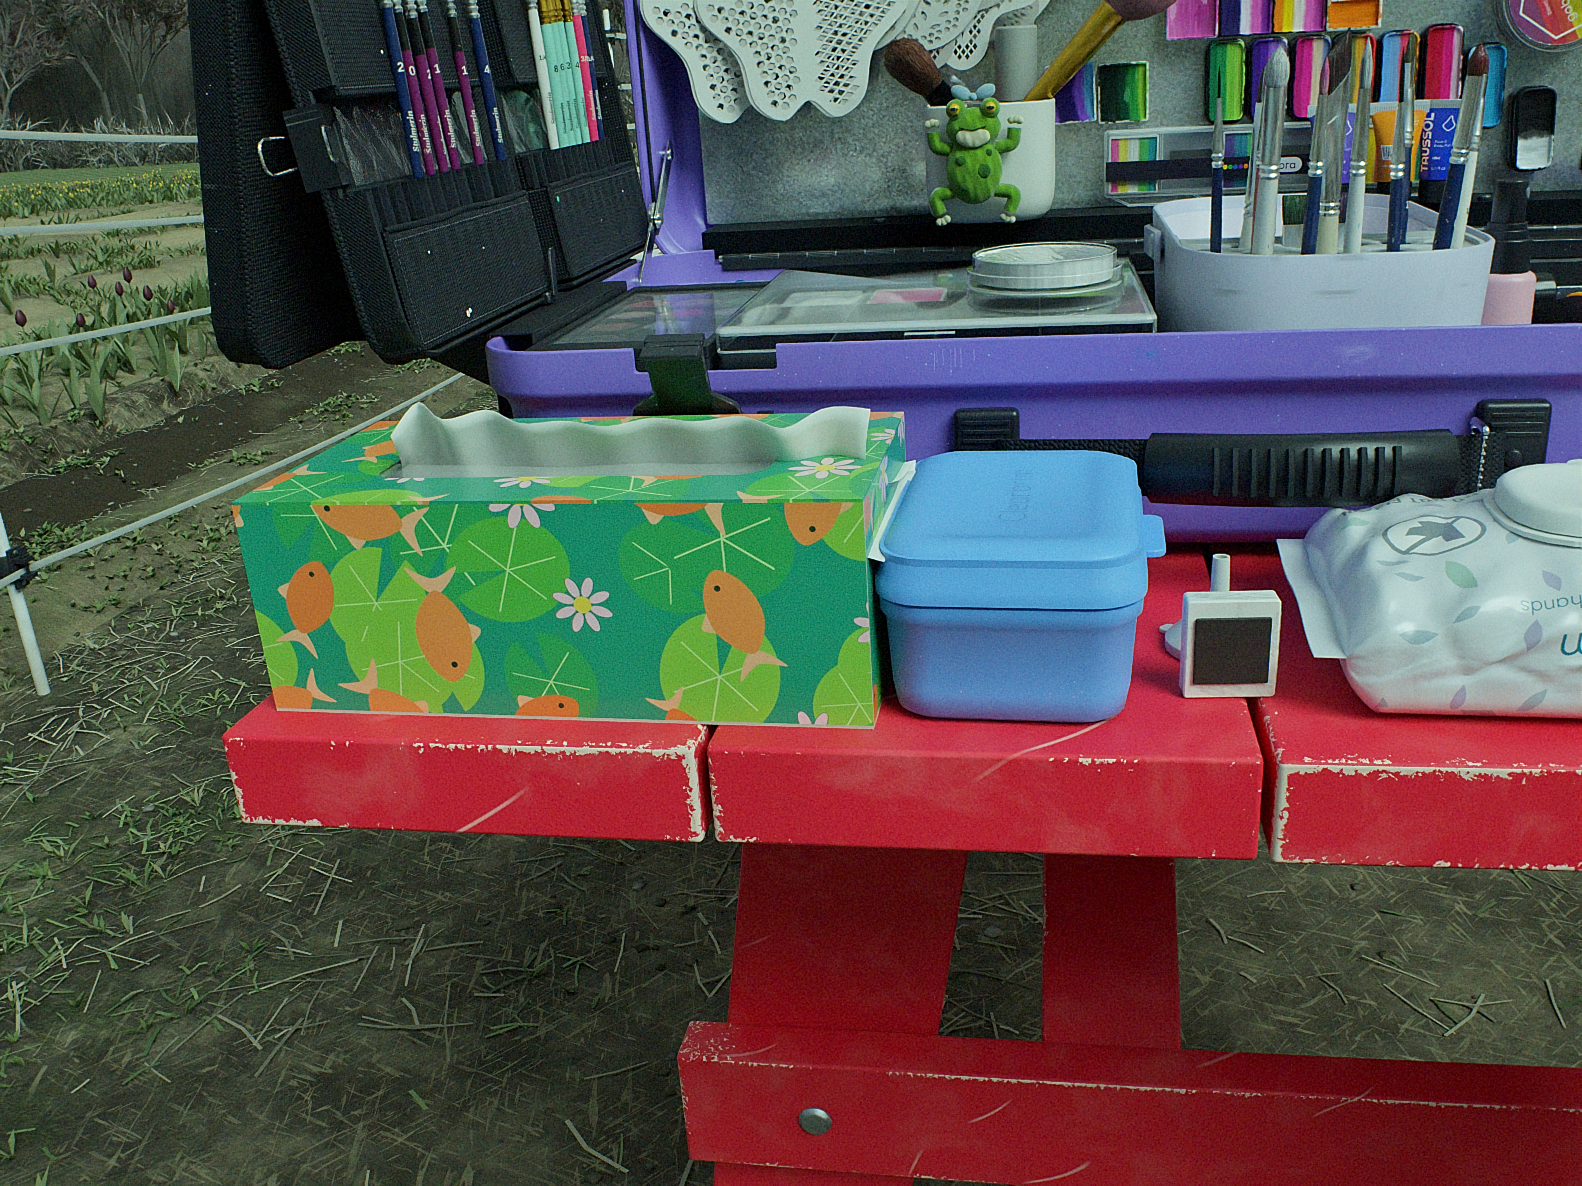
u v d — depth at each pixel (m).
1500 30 0.822
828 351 0.580
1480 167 0.852
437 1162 1.302
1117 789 0.443
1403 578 0.446
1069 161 0.894
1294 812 0.434
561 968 1.579
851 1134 0.886
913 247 0.880
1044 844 0.455
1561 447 0.550
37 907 1.765
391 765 0.487
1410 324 0.567
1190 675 0.470
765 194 0.936
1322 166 0.550
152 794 2.042
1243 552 0.603
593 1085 1.391
